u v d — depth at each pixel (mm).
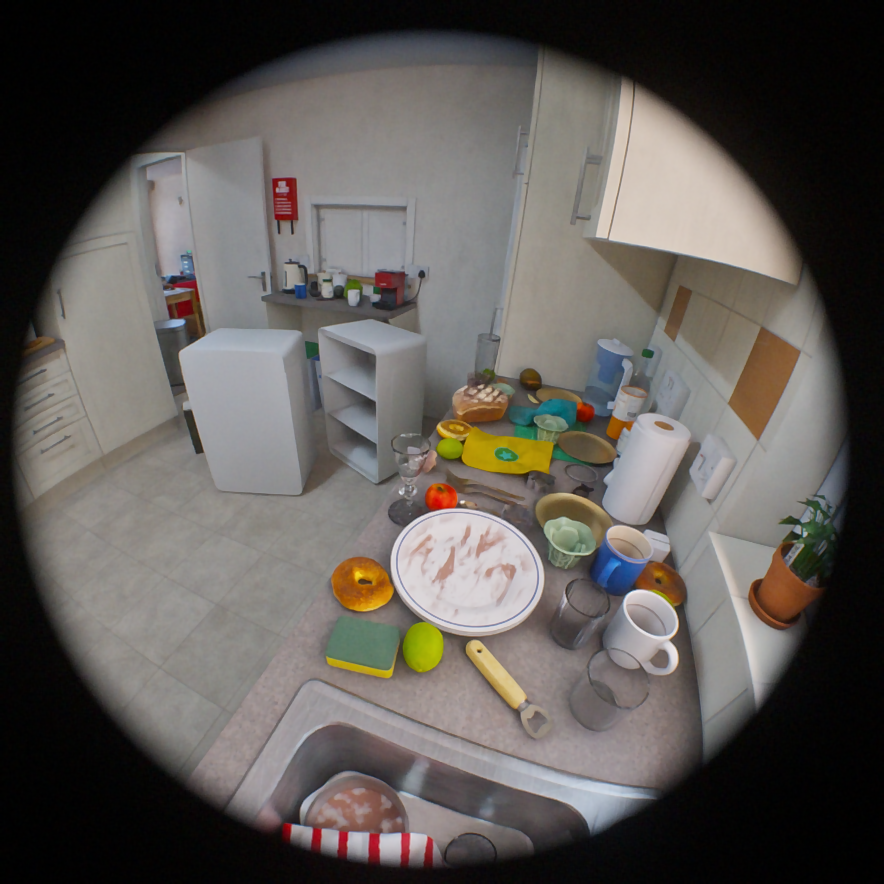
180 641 1330
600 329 1304
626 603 528
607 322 1284
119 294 1906
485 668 487
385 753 433
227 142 2303
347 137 2225
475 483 854
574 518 790
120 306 1935
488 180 2116
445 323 2668
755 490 515
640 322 1244
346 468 2394
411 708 453
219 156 2376
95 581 1486
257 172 2363
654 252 1122
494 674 478
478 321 2581
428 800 475
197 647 1321
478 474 904
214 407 1796
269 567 1689
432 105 1984
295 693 455
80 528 1733
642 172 450
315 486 2217
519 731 435
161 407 2392
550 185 1128
